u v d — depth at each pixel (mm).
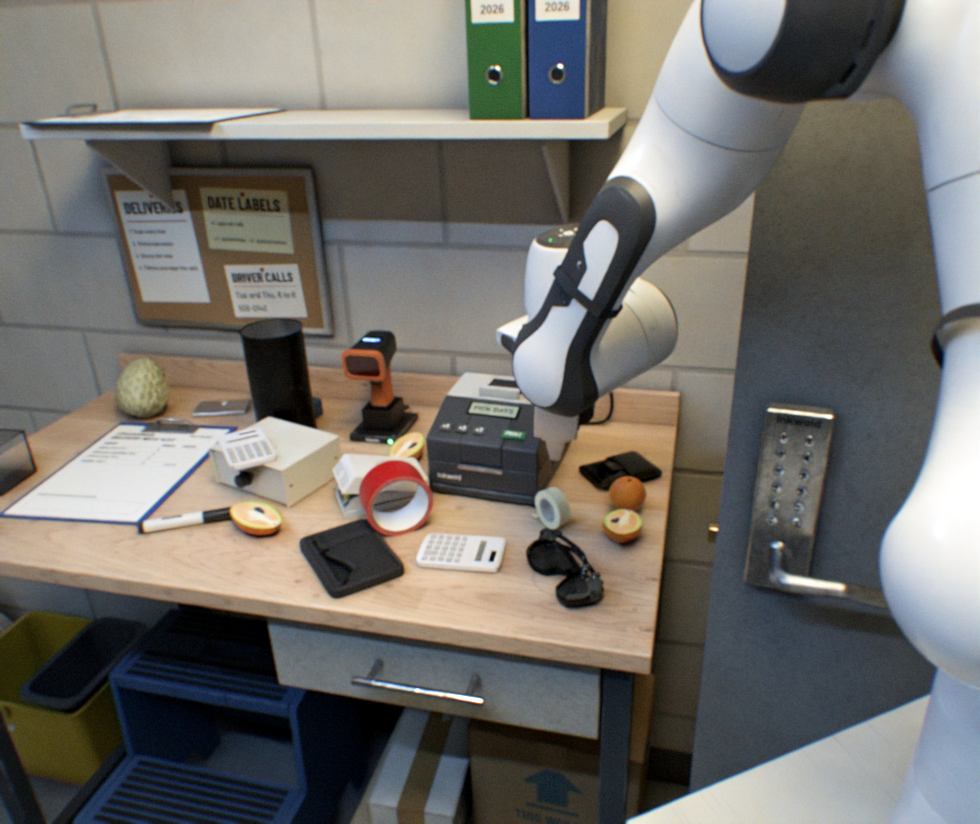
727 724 966
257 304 1469
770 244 717
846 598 754
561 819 1346
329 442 1205
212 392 1560
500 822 1394
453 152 1279
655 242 620
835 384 749
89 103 1275
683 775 1738
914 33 394
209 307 1498
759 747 964
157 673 1511
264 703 1436
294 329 1332
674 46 567
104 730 1747
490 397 1183
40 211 1520
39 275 1586
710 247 1245
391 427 1345
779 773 672
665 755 1726
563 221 1266
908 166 654
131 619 1971
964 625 347
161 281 1499
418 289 1398
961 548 348
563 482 1204
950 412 397
